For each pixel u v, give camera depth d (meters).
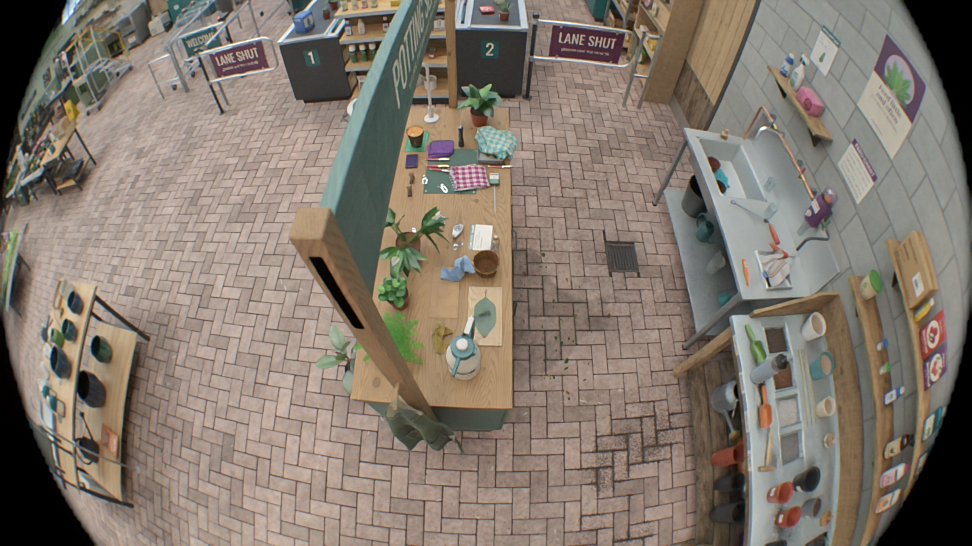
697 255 2.829
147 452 2.020
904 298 0.967
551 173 3.501
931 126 0.730
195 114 4.090
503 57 3.573
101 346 2.063
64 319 1.528
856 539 0.788
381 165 0.792
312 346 2.636
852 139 1.492
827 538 1.016
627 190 3.429
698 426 2.195
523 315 2.807
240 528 1.874
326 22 3.456
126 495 1.732
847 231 1.614
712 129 3.250
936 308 0.791
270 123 3.882
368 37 3.255
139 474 1.890
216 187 3.407
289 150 3.642
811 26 1.614
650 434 2.354
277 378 2.494
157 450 2.054
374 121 0.714
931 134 0.749
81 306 1.699
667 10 3.418
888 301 1.225
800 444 1.460
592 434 2.370
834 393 1.545
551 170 3.520
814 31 1.601
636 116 3.992
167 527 1.706
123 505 1.550
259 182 3.426
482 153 2.326
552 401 2.491
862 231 1.476
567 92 4.154
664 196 3.141
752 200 2.308
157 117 4.168
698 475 2.020
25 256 2.839
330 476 2.173
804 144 1.982
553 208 3.299
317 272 0.550
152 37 6.158
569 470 2.248
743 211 2.252
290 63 3.515
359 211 0.664
